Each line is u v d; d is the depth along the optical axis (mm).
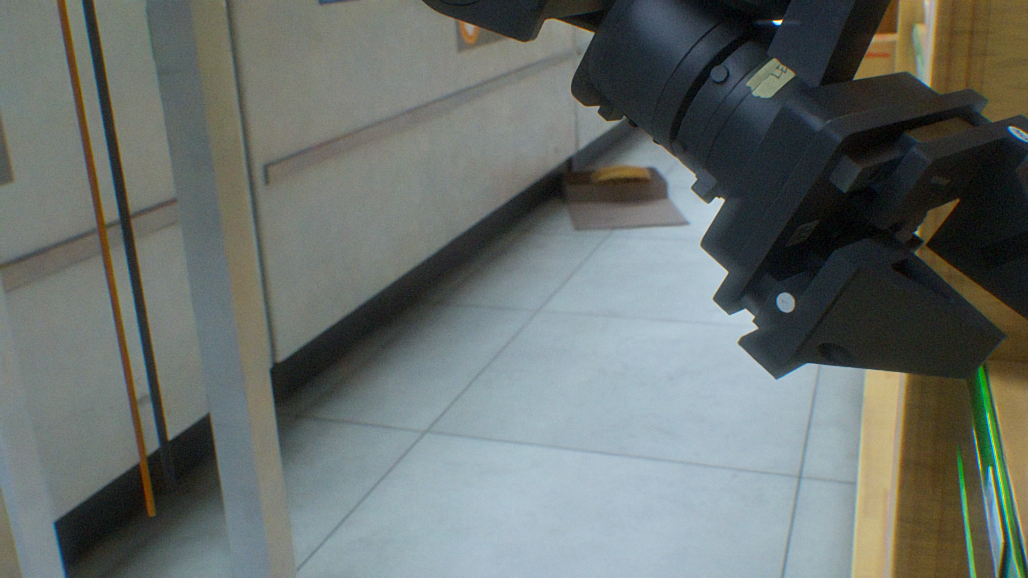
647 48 350
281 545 892
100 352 1338
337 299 1924
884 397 1437
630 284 2367
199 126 760
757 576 1268
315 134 1811
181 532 1432
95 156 1307
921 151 292
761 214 317
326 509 1472
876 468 1249
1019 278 334
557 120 3153
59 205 1255
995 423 438
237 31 1579
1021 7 450
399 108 2119
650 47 350
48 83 1226
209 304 809
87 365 1317
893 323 289
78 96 580
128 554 1385
